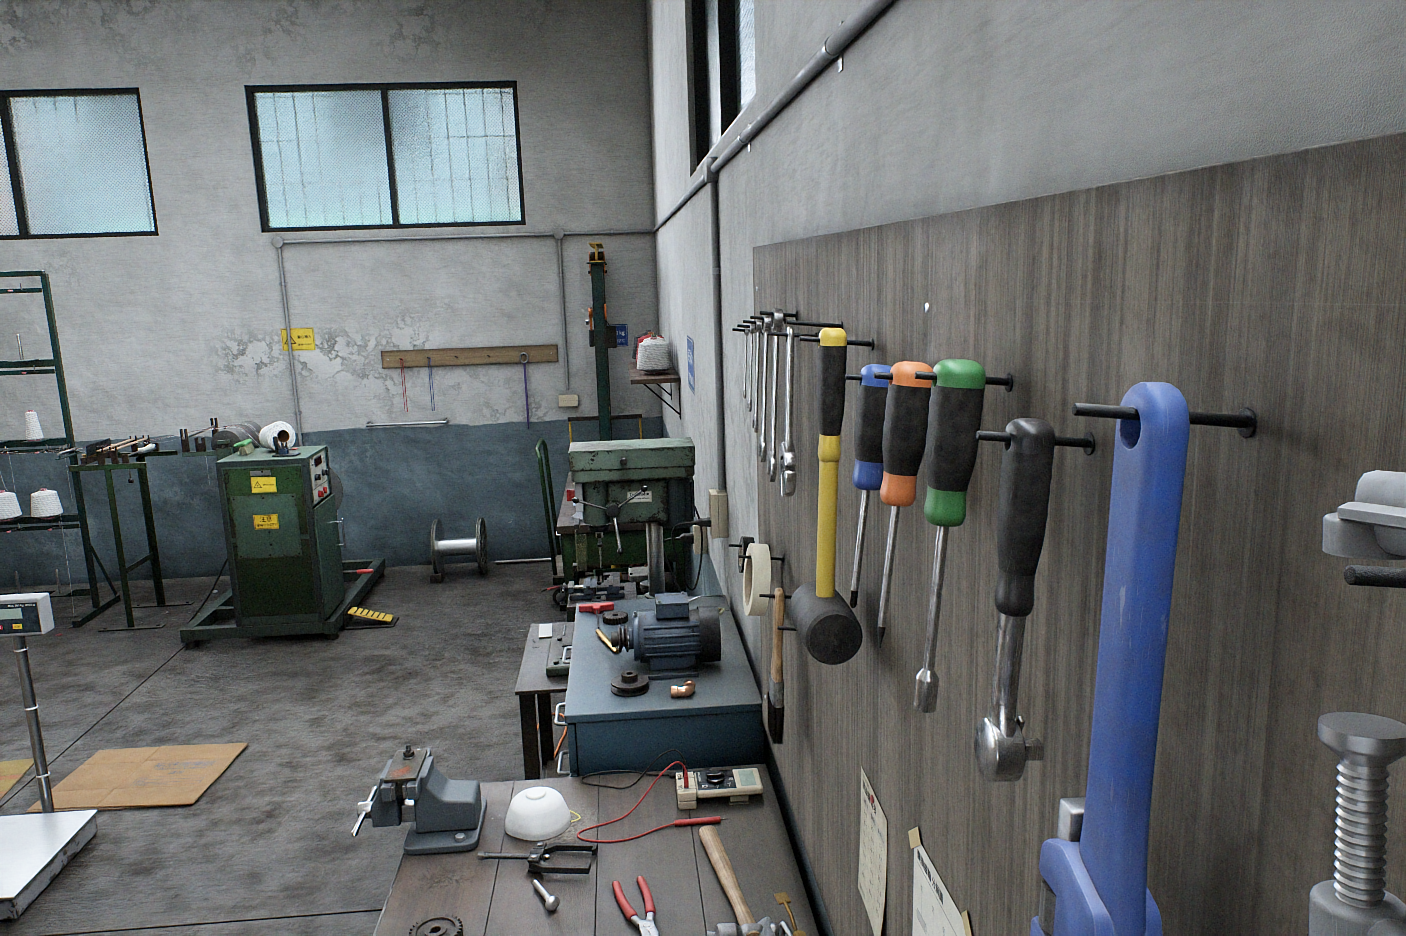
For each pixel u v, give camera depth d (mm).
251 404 6357
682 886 1651
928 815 849
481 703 4465
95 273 6130
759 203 1860
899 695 923
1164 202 443
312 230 6203
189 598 6103
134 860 3329
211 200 6103
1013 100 681
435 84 6096
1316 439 353
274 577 5200
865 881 1089
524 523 6650
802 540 1392
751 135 1838
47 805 3517
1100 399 510
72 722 4407
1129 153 533
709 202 2792
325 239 6185
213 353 6278
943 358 753
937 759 816
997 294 641
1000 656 540
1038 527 516
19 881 3074
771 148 1694
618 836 1803
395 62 6036
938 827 822
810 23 1330
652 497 2871
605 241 6339
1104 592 410
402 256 6257
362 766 3922
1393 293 315
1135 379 475
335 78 6026
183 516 6459
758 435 1786
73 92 5943
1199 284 419
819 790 1353
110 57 5905
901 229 846
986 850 710
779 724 1424
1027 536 517
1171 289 441
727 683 2154
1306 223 353
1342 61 376
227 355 6287
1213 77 456
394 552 6617
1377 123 360
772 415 1370
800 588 1044
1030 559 521
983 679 700
